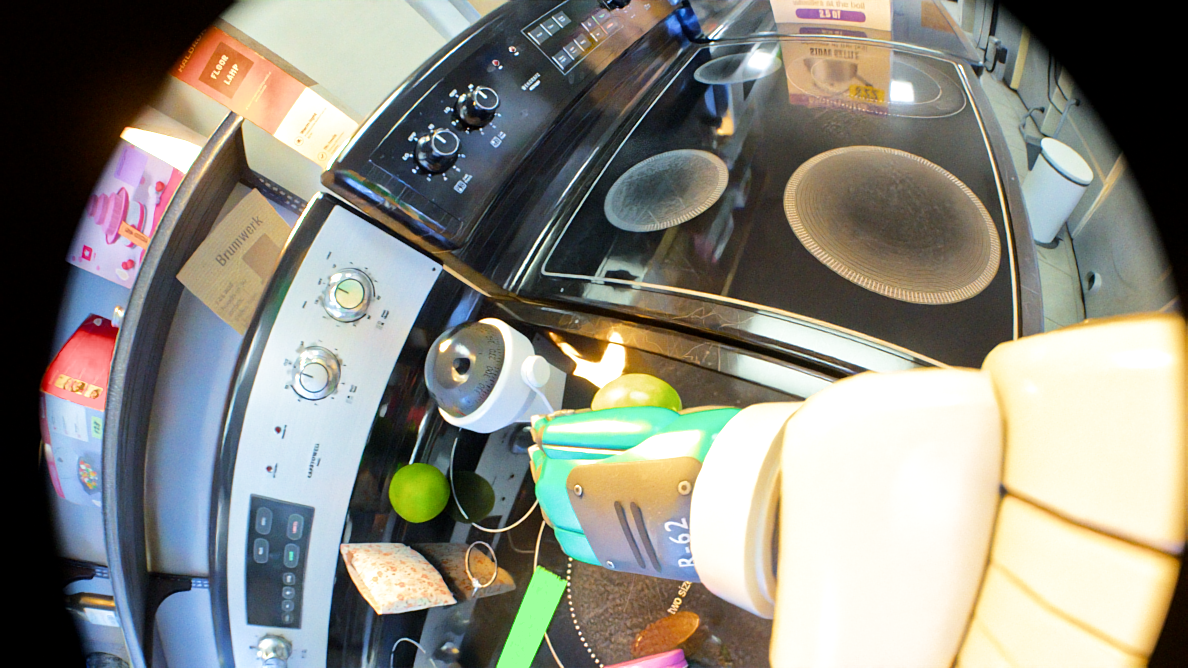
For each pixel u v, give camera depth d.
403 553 0.350
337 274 0.251
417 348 0.383
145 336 0.221
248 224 0.302
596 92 0.359
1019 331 0.150
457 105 0.226
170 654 0.344
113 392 0.143
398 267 0.302
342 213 0.233
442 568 0.364
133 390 0.218
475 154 0.272
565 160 0.386
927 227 0.199
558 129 0.348
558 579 0.291
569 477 0.087
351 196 0.231
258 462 0.239
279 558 0.269
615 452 0.081
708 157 0.325
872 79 0.236
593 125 0.388
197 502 0.500
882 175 0.224
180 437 0.436
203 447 0.505
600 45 0.289
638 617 0.251
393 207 0.244
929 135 0.197
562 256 0.386
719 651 0.218
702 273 0.294
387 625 0.403
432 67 0.189
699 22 0.369
